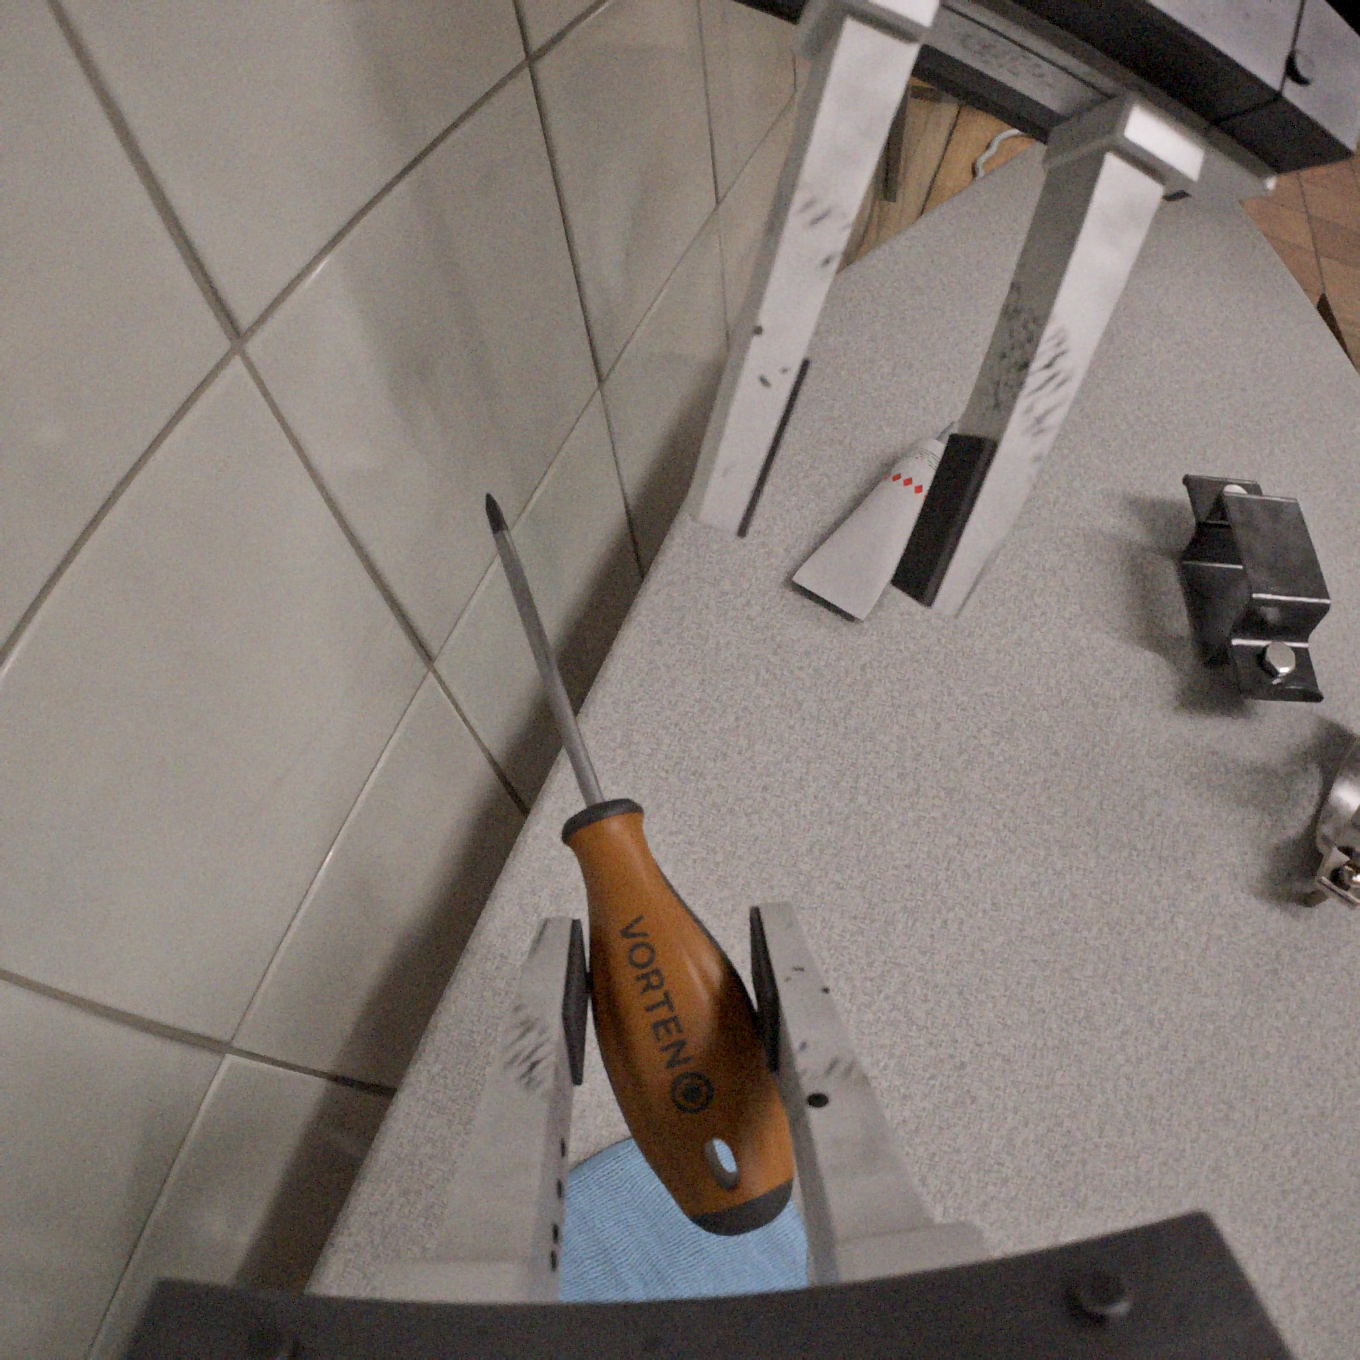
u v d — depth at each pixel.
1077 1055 0.273
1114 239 0.135
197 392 0.191
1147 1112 0.260
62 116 0.129
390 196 0.226
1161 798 0.311
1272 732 0.316
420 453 0.281
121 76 0.137
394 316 0.246
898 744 0.336
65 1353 0.209
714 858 0.324
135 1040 0.224
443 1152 0.284
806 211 0.133
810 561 0.371
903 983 0.294
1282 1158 0.242
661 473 0.496
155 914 0.223
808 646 0.361
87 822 0.193
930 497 0.166
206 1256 0.277
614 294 0.373
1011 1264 0.077
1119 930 0.291
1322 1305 0.215
